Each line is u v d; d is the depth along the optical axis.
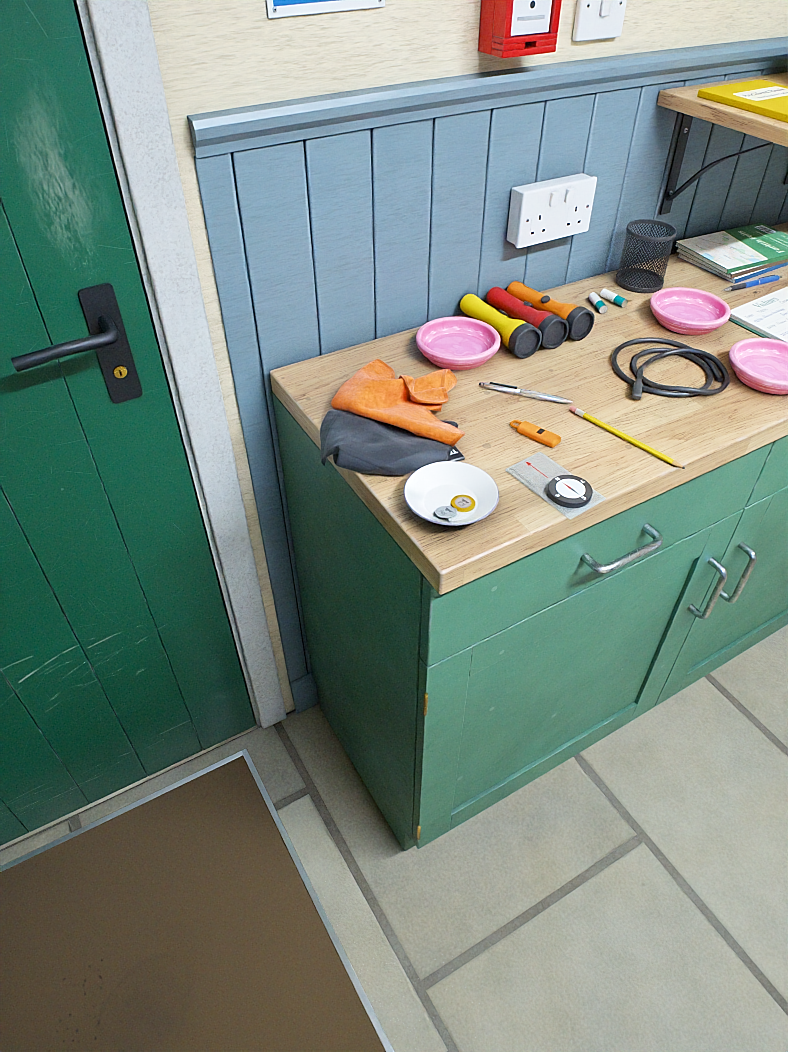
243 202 0.890
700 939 1.305
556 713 1.265
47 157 0.758
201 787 1.522
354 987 1.249
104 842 1.435
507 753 1.262
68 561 1.093
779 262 1.289
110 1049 1.178
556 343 1.090
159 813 1.480
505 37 0.878
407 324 1.141
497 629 0.941
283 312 1.014
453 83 0.918
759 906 1.344
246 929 1.319
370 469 0.866
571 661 1.155
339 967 1.272
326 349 1.091
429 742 1.048
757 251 1.292
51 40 0.697
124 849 1.425
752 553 1.184
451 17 0.885
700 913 1.339
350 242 1.000
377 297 1.081
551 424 0.949
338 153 0.913
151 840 1.439
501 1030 1.206
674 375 1.035
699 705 1.667
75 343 0.837
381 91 0.881
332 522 1.038
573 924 1.329
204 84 0.793
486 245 1.124
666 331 1.128
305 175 0.910
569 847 1.432
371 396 0.947
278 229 0.935
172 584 1.233
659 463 0.889
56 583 1.106
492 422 0.952
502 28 0.874
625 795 1.511
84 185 0.793
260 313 0.997
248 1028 1.203
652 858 1.416
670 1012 1.221
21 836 1.449
